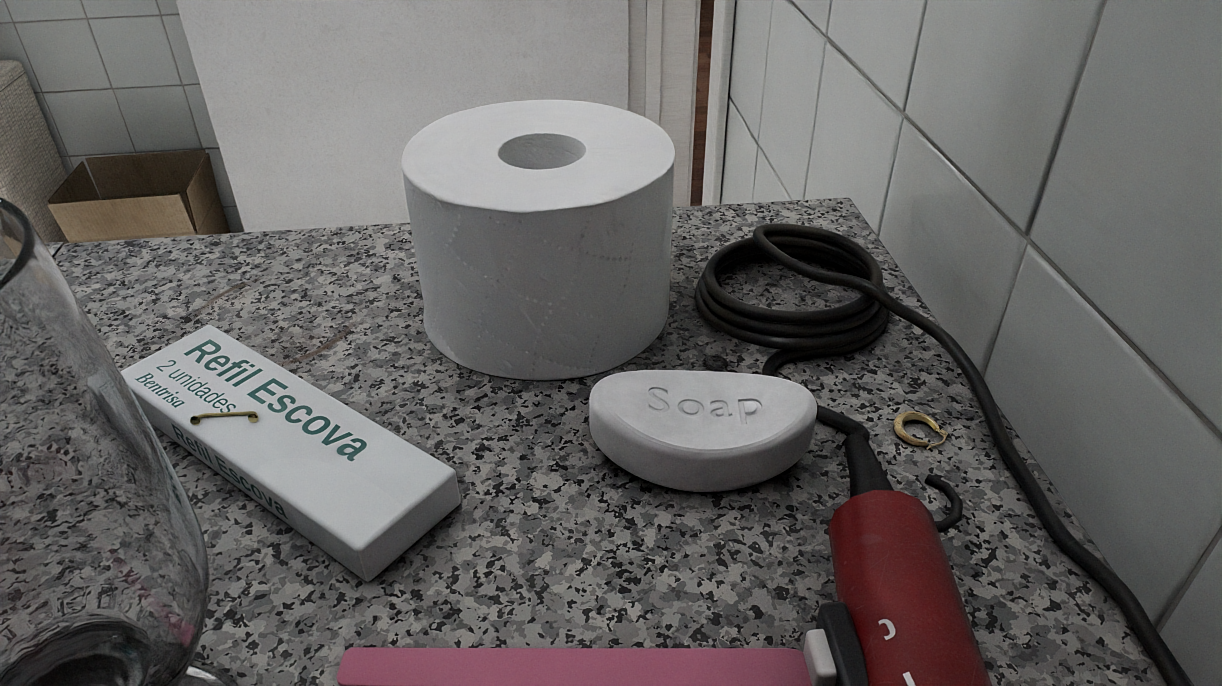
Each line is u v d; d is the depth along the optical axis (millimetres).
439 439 374
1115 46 324
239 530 333
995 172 416
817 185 681
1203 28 281
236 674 283
